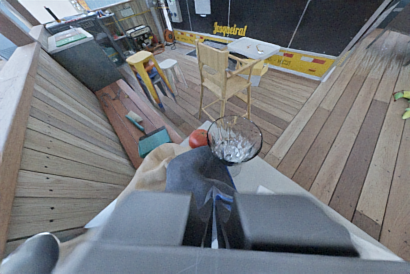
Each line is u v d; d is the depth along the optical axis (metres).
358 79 1.562
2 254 0.171
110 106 1.236
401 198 0.832
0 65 4.840
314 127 1.245
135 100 1.236
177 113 1.667
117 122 1.071
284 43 1.695
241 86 0.947
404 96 1.265
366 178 0.926
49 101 0.584
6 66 0.693
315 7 1.296
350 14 1.170
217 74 1.102
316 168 1.016
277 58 1.882
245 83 0.963
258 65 1.756
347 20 1.204
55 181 0.328
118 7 2.667
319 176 0.979
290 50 1.688
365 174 0.943
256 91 1.706
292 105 1.461
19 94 0.429
